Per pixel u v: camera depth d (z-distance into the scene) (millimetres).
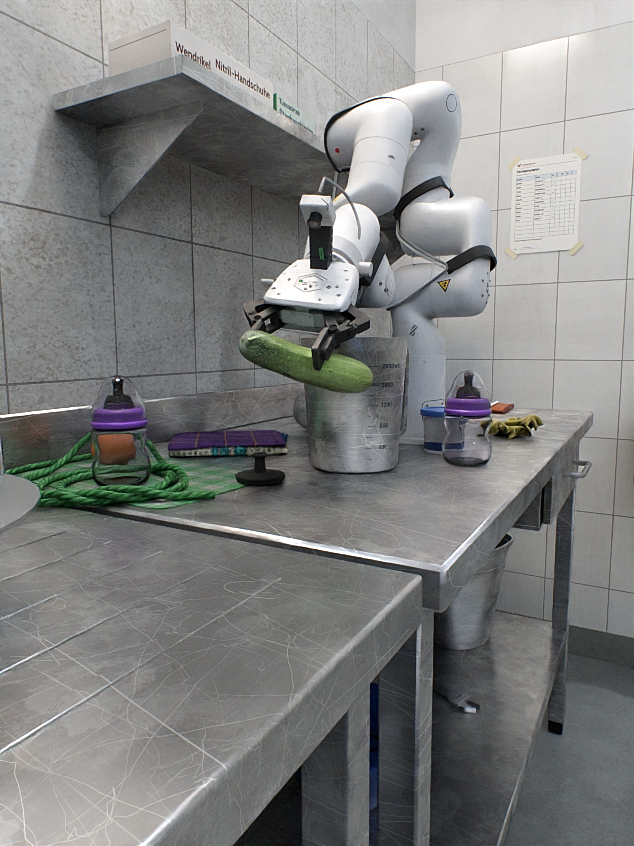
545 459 911
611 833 1302
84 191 940
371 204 916
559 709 1618
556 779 1464
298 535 552
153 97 835
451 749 1126
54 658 337
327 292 711
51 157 886
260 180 1260
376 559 499
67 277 922
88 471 803
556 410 1572
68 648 348
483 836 927
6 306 838
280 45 1382
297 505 655
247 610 396
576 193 1897
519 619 1655
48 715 282
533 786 1441
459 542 530
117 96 831
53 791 236
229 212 1255
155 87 803
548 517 1134
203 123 934
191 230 1157
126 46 854
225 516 614
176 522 606
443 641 1490
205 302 1205
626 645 1970
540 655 1464
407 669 530
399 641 419
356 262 778
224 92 833
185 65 764
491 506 647
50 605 406
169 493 668
